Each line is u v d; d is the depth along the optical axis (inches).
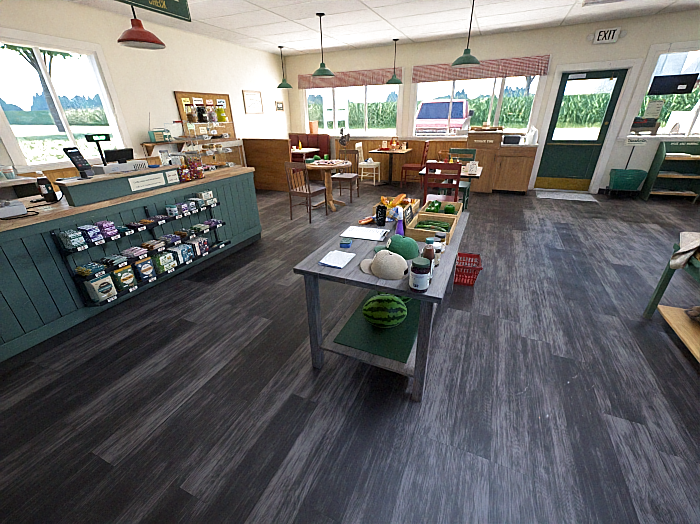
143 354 84.90
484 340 87.40
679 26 185.74
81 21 151.27
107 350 86.70
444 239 69.58
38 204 89.98
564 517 49.76
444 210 94.25
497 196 231.61
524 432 62.56
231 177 135.83
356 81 266.80
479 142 229.68
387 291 58.71
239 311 102.39
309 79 283.07
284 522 49.62
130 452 60.44
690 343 78.53
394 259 60.61
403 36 221.60
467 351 83.53
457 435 62.13
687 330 83.02
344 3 152.43
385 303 77.83
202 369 79.41
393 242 69.27
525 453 58.80
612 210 194.47
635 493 52.78
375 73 258.94
